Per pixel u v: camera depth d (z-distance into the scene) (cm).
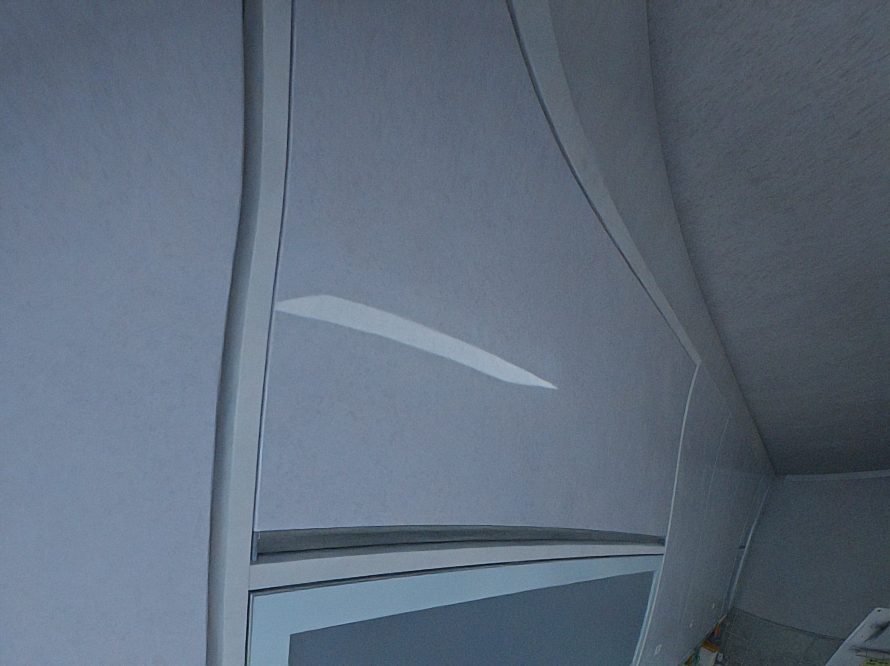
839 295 65.5
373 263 25.5
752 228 51.7
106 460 22.7
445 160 24.7
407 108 22.2
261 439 27.2
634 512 64.5
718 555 141.6
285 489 29.3
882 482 200.9
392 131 22.1
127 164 16.3
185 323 21.6
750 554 243.4
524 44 25.3
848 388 100.0
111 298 18.8
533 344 37.2
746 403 112.0
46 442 20.5
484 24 23.3
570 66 31.2
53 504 22.0
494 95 25.1
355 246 24.2
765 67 37.9
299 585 33.1
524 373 37.8
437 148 24.1
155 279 19.5
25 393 18.7
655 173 43.0
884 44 38.5
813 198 49.2
